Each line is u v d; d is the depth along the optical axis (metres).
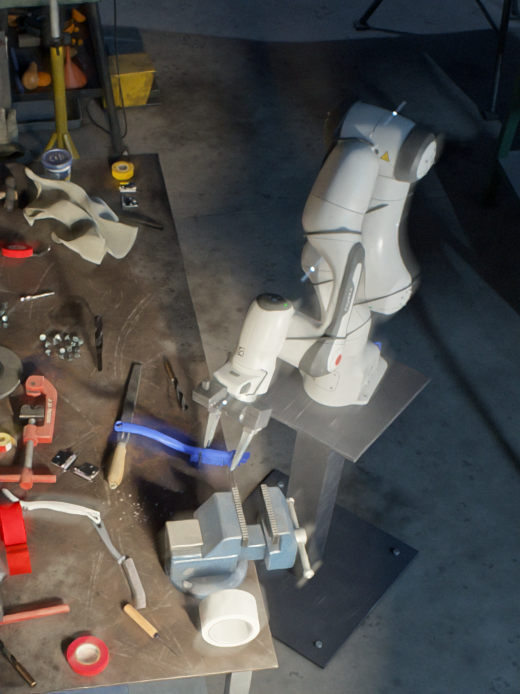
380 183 2.167
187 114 4.590
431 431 3.526
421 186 4.294
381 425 2.558
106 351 2.471
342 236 2.043
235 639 2.002
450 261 4.026
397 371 2.663
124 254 2.663
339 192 2.015
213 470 2.262
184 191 4.277
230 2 5.136
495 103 4.529
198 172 4.351
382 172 2.078
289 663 3.016
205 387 2.052
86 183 2.842
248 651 2.004
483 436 3.513
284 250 4.064
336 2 5.135
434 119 4.566
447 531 3.286
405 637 3.066
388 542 3.247
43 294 2.577
